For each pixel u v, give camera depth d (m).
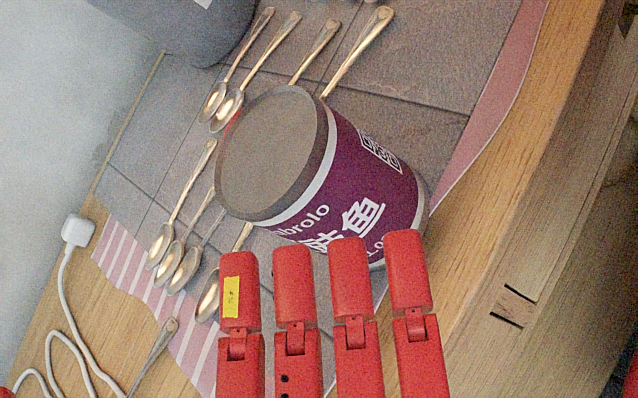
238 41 0.540
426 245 0.308
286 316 0.180
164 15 0.493
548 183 0.290
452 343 0.280
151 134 0.612
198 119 0.526
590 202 0.409
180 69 0.622
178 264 0.462
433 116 0.334
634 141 0.764
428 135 0.331
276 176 0.257
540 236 0.368
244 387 0.167
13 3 0.593
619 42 0.364
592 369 0.697
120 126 0.728
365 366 0.164
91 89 0.688
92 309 0.572
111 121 0.718
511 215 0.277
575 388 0.704
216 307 0.404
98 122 0.708
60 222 0.719
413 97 0.351
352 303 0.177
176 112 0.586
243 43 0.538
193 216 0.486
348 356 0.167
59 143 0.685
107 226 0.614
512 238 0.283
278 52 0.486
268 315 0.373
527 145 0.283
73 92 0.675
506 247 0.282
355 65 0.404
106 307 0.550
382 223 0.284
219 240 0.445
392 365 0.294
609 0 0.279
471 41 0.332
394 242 0.184
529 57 0.299
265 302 0.380
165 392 0.429
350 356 0.167
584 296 0.746
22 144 0.656
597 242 0.760
